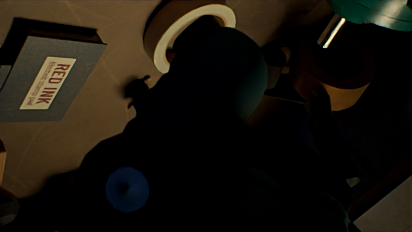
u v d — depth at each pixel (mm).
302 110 931
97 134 609
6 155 539
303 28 688
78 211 60
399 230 516
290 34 681
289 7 621
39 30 411
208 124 60
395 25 434
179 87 60
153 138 60
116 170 59
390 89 803
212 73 59
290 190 85
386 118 813
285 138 969
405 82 785
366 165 851
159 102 61
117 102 577
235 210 67
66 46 429
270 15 611
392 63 797
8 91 434
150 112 60
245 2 559
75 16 432
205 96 59
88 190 59
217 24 64
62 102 489
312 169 84
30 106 466
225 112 61
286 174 79
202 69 59
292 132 953
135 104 565
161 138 60
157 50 494
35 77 439
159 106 60
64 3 413
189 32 62
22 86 439
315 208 81
